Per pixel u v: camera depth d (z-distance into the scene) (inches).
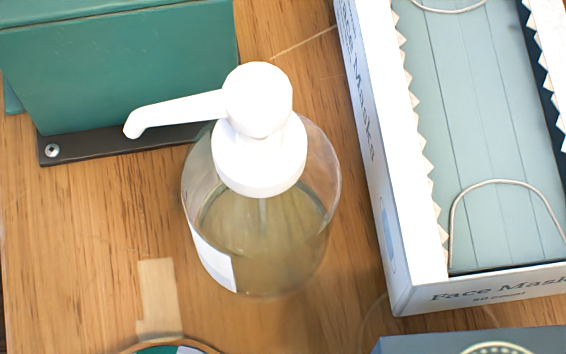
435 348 9.52
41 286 17.35
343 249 17.69
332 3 19.74
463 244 15.55
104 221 17.84
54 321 17.10
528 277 15.39
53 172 18.21
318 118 18.72
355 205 18.03
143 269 17.49
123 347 16.94
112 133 18.33
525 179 16.00
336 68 19.15
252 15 19.61
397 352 9.50
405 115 15.84
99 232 17.76
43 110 17.13
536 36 16.47
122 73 16.33
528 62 16.84
